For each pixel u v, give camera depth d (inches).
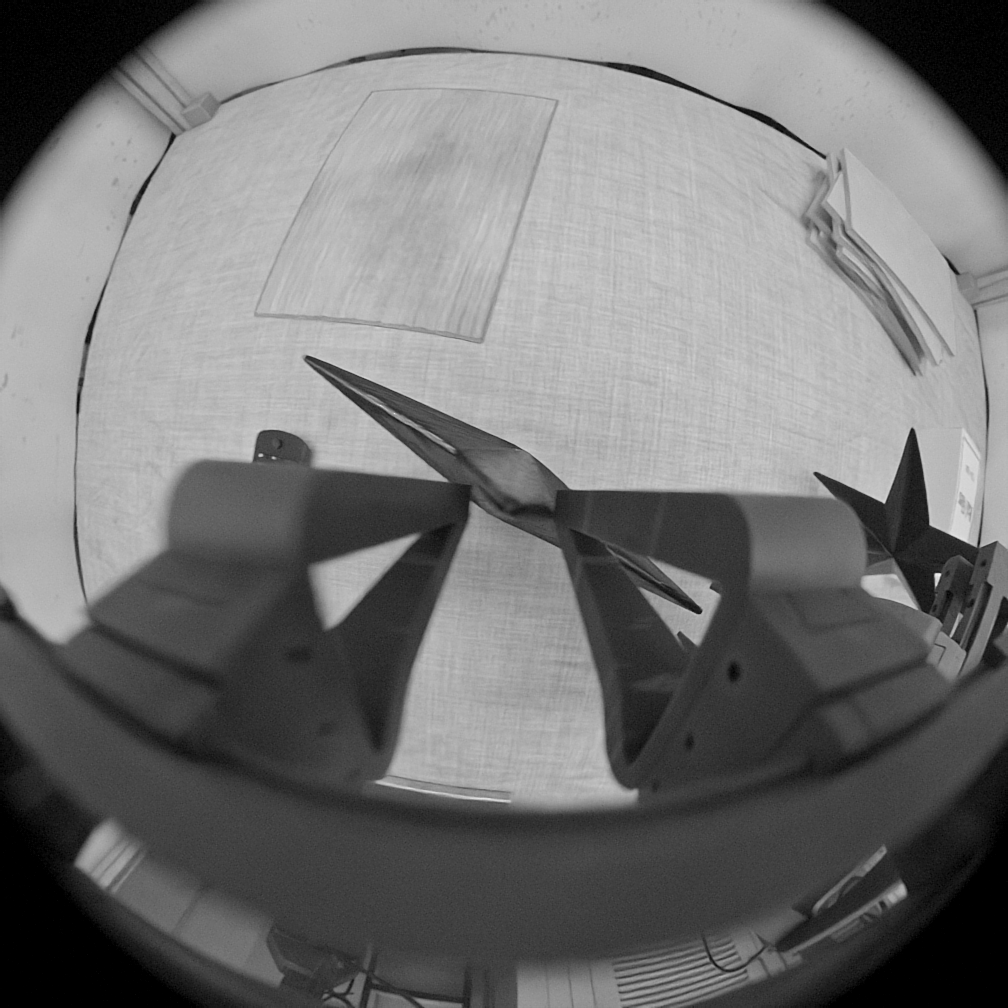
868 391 9.95
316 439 9.85
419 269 9.31
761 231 9.23
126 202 7.53
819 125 6.87
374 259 9.21
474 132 8.64
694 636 10.76
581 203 9.16
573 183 9.06
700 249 9.37
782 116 7.80
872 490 10.39
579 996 12.87
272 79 7.28
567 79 8.27
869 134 5.46
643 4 4.34
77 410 21.55
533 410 9.91
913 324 7.71
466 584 10.39
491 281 9.41
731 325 9.68
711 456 10.13
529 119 8.58
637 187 9.07
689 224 9.25
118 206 7.12
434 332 9.55
